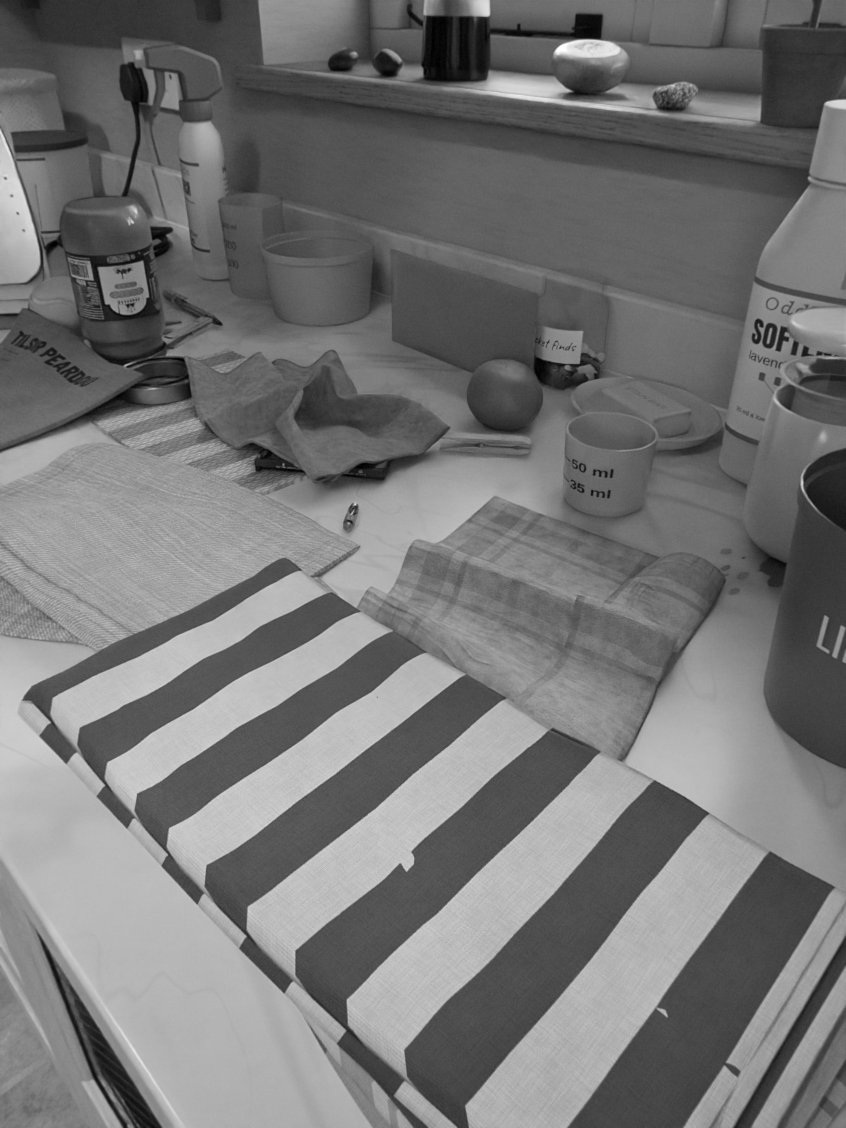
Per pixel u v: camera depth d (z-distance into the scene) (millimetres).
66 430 748
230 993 335
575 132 787
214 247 1087
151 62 987
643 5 927
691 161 748
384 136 999
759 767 432
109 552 556
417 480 676
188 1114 300
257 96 1138
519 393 720
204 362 871
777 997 290
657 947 303
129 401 786
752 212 726
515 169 884
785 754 440
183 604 528
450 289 834
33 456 707
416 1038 278
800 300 585
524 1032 281
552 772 373
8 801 413
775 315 601
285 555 577
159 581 545
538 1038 279
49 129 1460
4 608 532
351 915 316
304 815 352
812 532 400
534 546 594
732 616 534
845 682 407
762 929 311
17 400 784
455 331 849
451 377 849
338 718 396
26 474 682
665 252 797
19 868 382
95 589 513
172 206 1348
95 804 411
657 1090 264
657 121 727
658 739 448
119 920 361
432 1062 272
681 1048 276
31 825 401
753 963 300
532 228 896
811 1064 277
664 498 654
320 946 305
